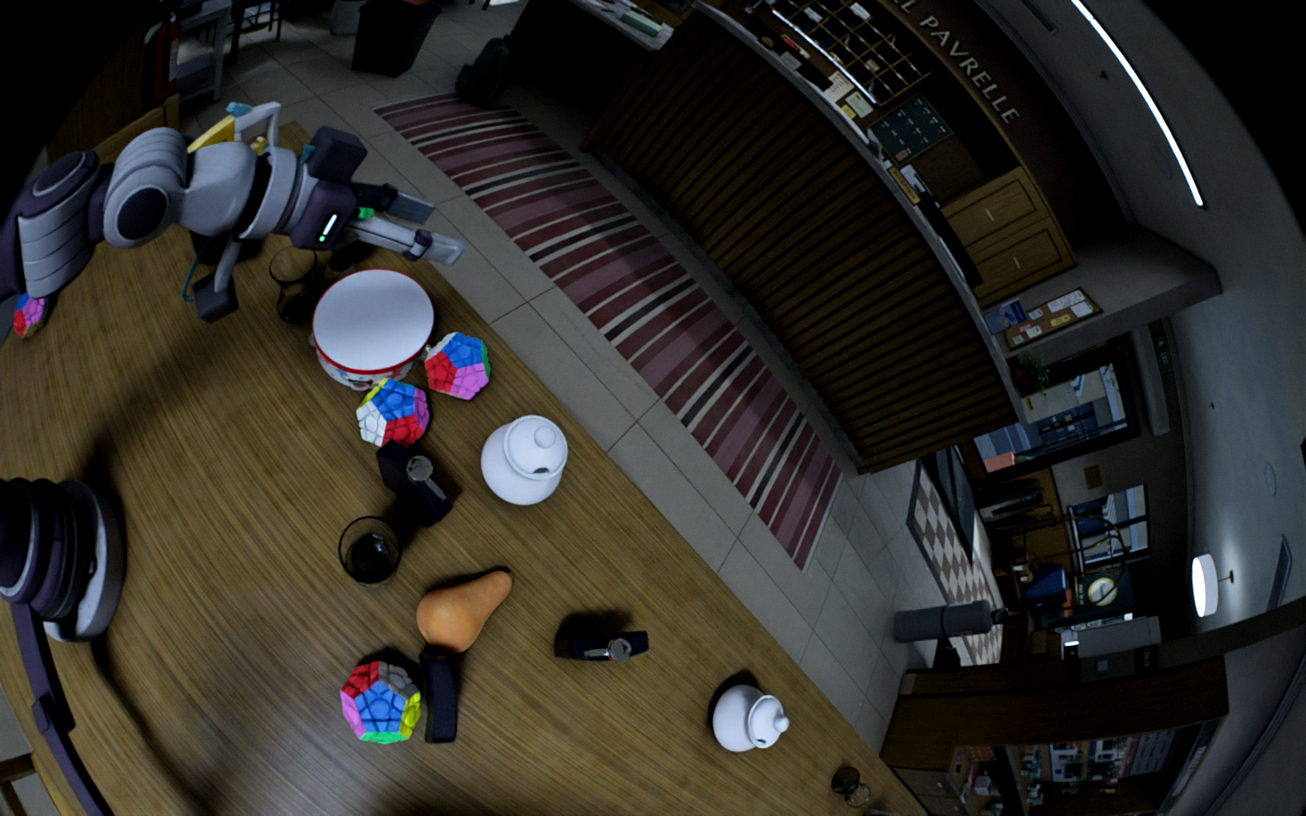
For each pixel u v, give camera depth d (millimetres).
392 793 354
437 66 1430
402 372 445
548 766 458
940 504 3350
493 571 481
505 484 462
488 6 1826
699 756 574
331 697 347
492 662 455
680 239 2075
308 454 382
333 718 342
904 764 1918
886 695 2229
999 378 1576
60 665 125
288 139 369
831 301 1848
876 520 2524
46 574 97
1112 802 1367
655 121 1573
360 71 1139
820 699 744
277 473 358
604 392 1573
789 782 660
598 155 1881
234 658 293
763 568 1834
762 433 2029
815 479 2201
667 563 618
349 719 325
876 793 803
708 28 1083
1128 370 2244
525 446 437
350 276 395
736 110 1366
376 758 356
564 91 1947
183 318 286
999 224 2126
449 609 383
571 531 547
